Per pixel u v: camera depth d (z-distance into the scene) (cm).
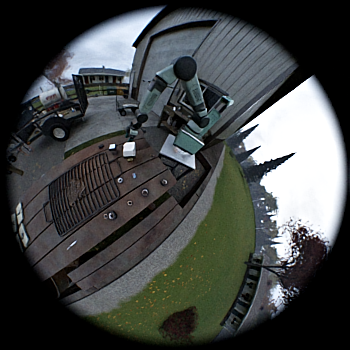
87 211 14.1
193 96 17.9
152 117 211.1
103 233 15.1
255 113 123.6
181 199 130.4
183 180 152.4
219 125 118.7
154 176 45.8
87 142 59.7
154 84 10.2
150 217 56.4
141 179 39.8
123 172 35.2
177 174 150.6
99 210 18.8
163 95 155.8
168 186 47.5
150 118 200.6
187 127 42.3
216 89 60.4
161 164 52.0
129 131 29.5
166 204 70.6
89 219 13.5
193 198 112.3
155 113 244.4
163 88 13.0
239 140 1549.2
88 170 20.3
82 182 16.2
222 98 20.6
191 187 156.1
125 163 37.4
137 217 79.5
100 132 82.4
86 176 19.2
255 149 1072.1
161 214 63.1
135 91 184.0
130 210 29.2
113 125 107.6
